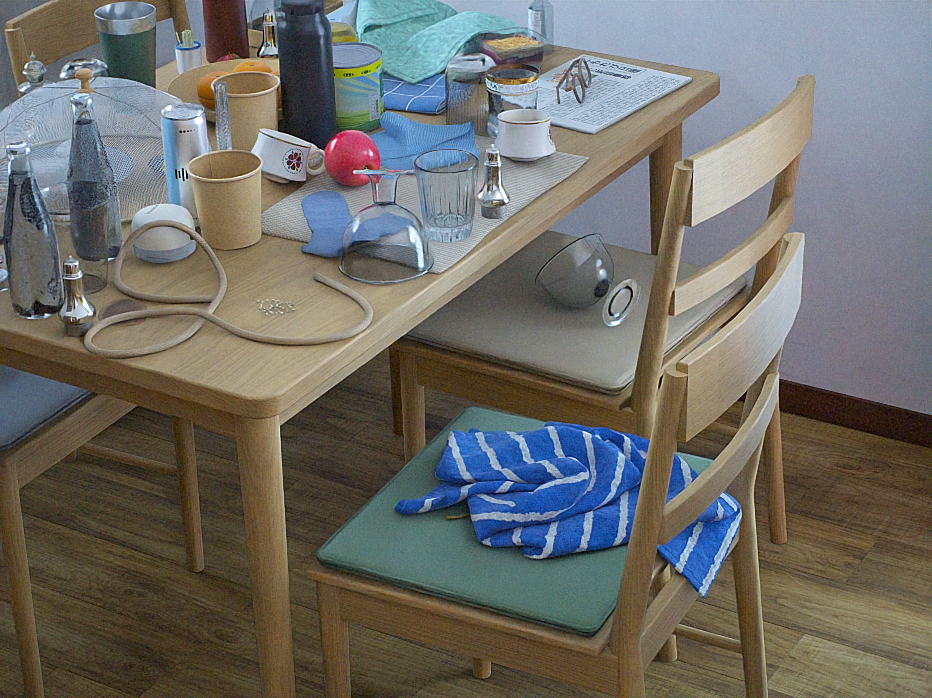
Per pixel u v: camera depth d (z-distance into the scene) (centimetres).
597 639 236.8
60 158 283.6
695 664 302.1
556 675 241.1
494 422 277.5
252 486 241.6
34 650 292.5
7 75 436.7
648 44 353.5
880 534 332.0
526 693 296.8
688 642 307.0
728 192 275.8
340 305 250.1
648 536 227.4
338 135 279.5
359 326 243.1
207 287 255.4
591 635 236.8
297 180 281.1
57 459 288.9
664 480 224.0
